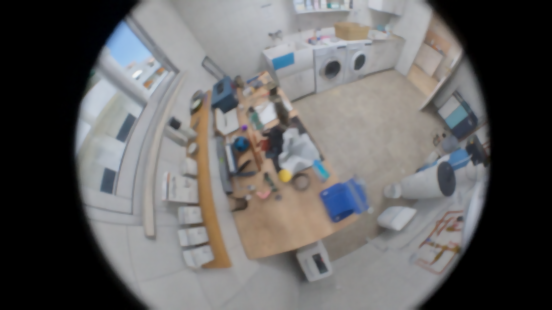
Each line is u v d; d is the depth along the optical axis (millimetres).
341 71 1578
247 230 528
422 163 1037
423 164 1012
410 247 432
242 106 868
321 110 1785
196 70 790
